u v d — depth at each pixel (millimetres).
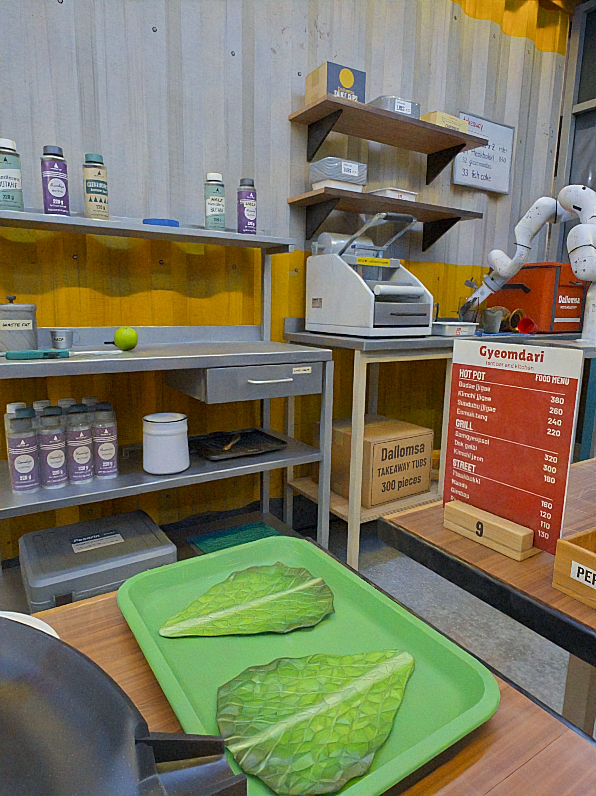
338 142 2094
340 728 307
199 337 1854
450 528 591
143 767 146
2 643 192
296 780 269
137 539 1563
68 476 1392
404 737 304
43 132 1528
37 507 1253
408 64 2200
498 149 2564
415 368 2559
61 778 146
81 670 172
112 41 1607
